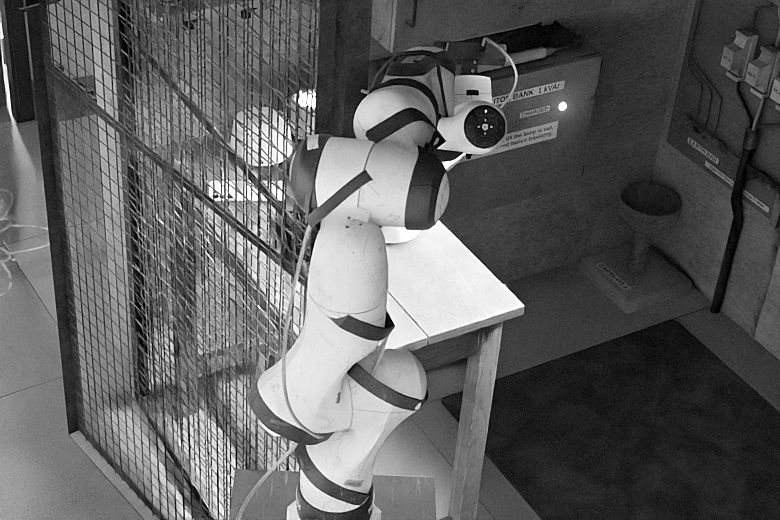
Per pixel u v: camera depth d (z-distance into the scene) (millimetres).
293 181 1883
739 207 3830
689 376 3816
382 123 1903
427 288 2791
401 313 2722
